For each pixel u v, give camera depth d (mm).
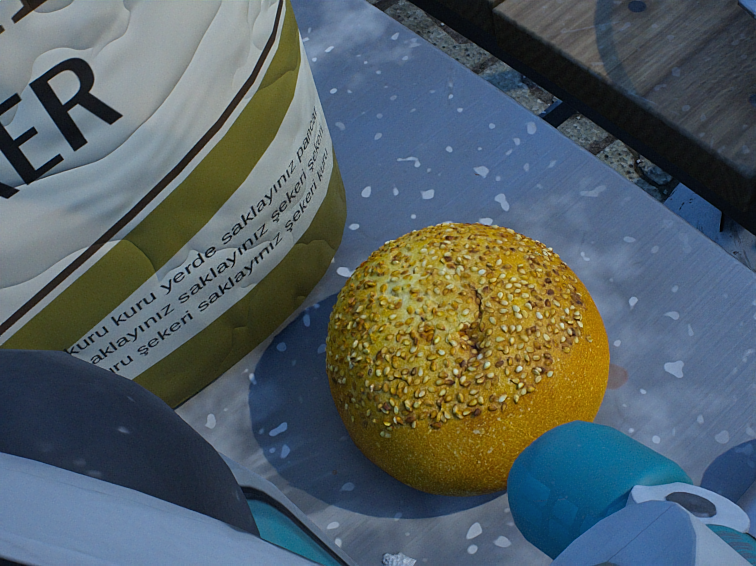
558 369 235
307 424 271
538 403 233
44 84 177
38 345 222
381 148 320
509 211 299
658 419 255
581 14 368
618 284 279
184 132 210
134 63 189
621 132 391
